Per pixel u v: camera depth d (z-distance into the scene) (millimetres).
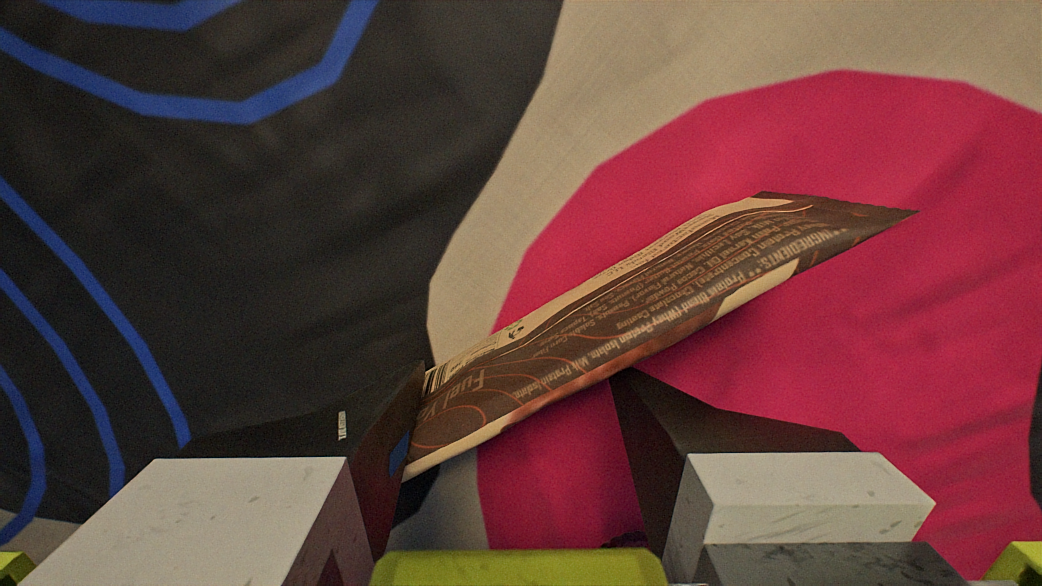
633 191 143
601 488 194
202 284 161
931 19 122
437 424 117
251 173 145
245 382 178
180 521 62
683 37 126
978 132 133
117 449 194
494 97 134
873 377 168
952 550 202
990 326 158
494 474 193
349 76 133
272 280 160
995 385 167
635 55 128
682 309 98
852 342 162
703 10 123
